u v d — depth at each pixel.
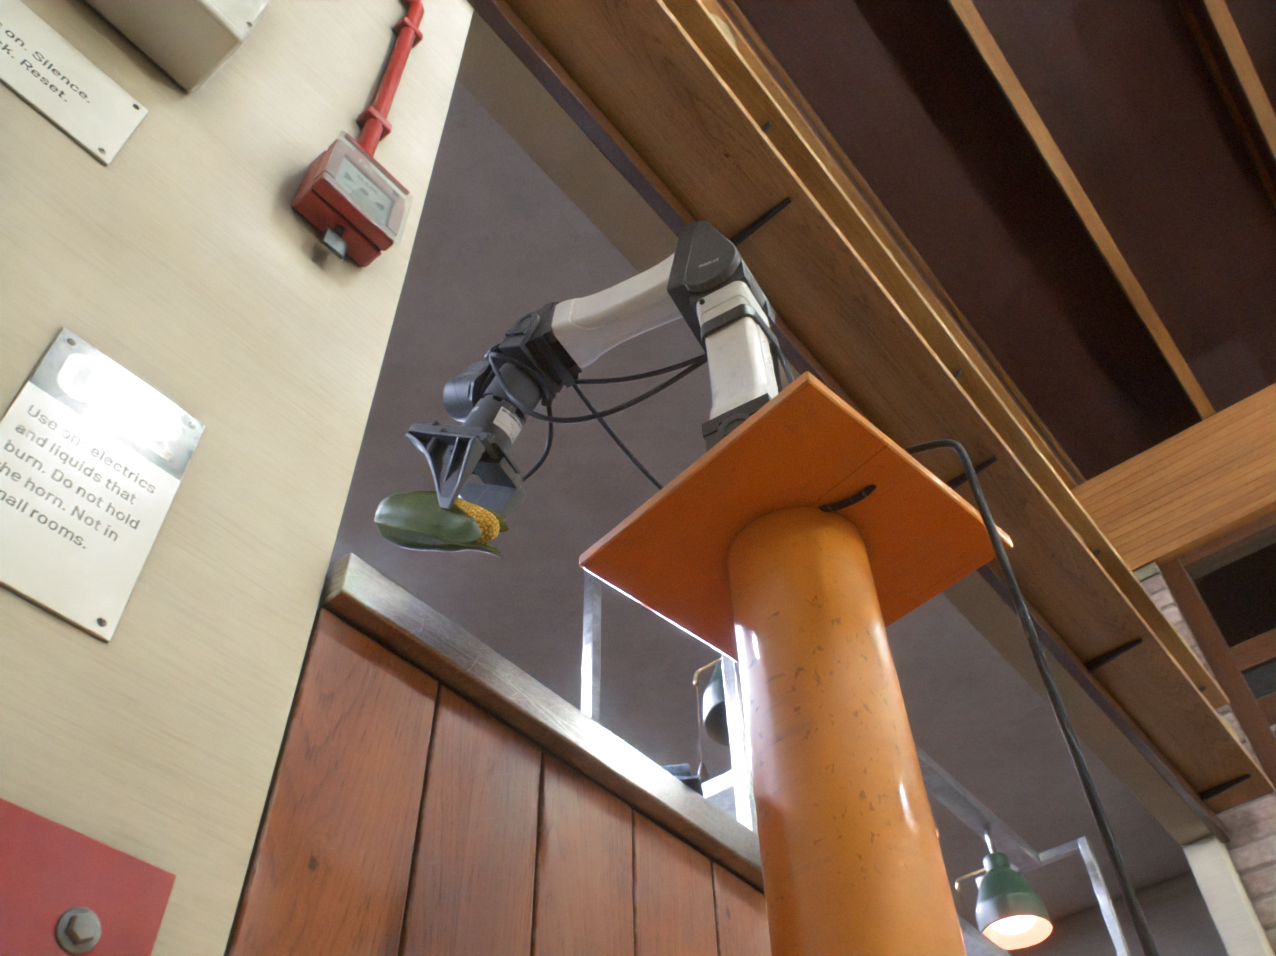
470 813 0.816
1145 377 4.757
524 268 2.718
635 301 1.197
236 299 0.898
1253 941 3.179
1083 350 4.652
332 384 0.943
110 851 0.563
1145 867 4.733
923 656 3.758
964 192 4.154
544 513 3.265
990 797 4.343
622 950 0.878
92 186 0.830
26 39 0.849
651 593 0.865
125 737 0.624
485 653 0.892
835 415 0.752
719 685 2.130
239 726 0.690
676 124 1.935
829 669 0.695
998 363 4.649
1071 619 2.843
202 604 0.714
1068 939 4.935
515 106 1.834
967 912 4.951
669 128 1.940
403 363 2.894
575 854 0.890
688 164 1.985
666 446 3.109
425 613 0.856
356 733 0.765
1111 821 4.483
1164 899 4.772
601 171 1.914
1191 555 4.194
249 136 1.035
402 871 0.737
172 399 0.784
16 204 0.760
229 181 0.973
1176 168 4.118
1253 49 3.832
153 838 0.608
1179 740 3.210
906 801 0.634
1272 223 4.283
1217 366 4.730
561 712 0.935
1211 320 4.572
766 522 0.805
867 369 2.298
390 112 1.303
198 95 1.002
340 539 3.309
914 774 0.660
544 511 3.260
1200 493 4.267
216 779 0.658
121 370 0.755
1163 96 3.933
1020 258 4.349
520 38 1.761
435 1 1.609
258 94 1.085
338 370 0.960
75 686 0.616
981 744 4.106
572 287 2.758
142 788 0.617
